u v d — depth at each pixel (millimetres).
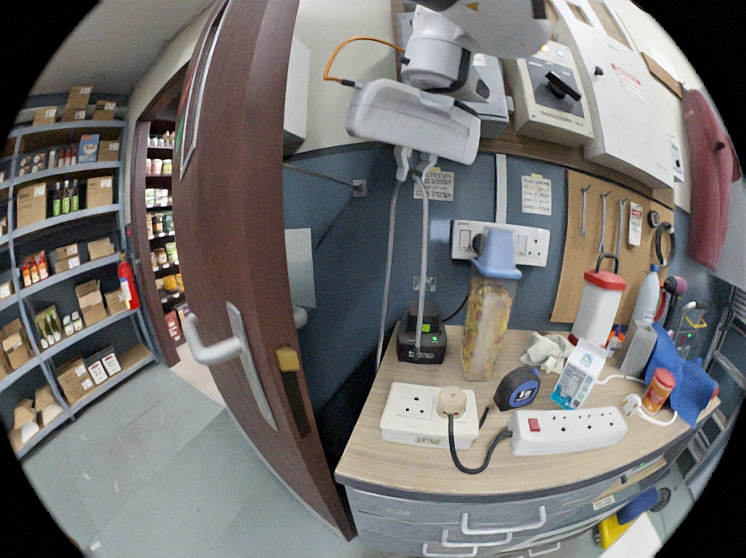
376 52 386
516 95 294
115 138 809
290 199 590
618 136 196
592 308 293
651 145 145
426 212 265
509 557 289
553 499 136
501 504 158
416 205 504
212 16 227
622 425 129
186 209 353
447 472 195
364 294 613
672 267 251
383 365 416
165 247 1809
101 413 643
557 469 149
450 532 218
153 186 1494
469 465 198
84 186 686
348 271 606
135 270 1147
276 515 570
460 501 167
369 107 184
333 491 309
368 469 209
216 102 159
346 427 825
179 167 417
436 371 390
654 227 245
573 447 157
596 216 348
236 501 583
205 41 237
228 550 327
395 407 267
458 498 165
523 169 399
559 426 184
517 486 151
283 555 386
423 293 298
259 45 96
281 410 203
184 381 1307
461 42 132
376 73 412
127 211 1003
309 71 447
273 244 167
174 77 569
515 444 194
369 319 632
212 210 198
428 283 553
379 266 577
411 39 151
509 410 272
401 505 200
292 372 204
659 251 251
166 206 1560
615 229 331
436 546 276
